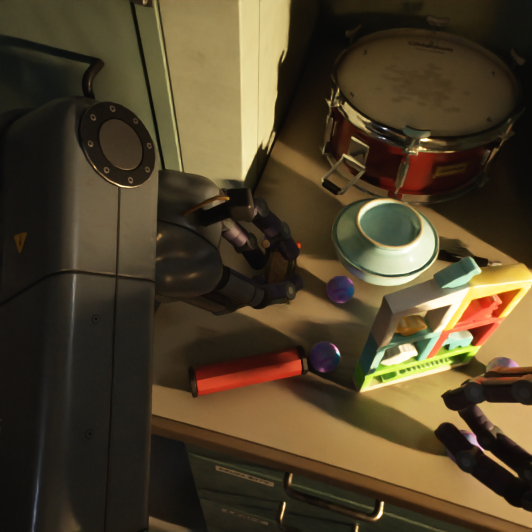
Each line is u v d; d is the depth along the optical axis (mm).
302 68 987
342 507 623
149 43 590
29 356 255
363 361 562
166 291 417
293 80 923
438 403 605
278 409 591
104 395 262
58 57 643
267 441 569
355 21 1034
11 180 285
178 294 425
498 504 545
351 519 772
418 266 658
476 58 828
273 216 524
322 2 1022
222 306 499
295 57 891
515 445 499
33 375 250
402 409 598
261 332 649
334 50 1036
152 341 292
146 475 276
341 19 1038
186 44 583
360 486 549
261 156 805
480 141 721
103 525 253
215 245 431
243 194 390
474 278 470
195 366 617
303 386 609
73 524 242
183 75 615
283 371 593
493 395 454
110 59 624
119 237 281
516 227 775
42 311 254
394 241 660
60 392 246
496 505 545
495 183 829
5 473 251
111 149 282
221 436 570
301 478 687
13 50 653
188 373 612
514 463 492
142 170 297
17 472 246
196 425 576
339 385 611
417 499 543
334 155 821
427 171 751
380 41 848
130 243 286
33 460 241
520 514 542
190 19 559
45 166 267
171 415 582
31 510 237
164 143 703
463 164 749
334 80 737
